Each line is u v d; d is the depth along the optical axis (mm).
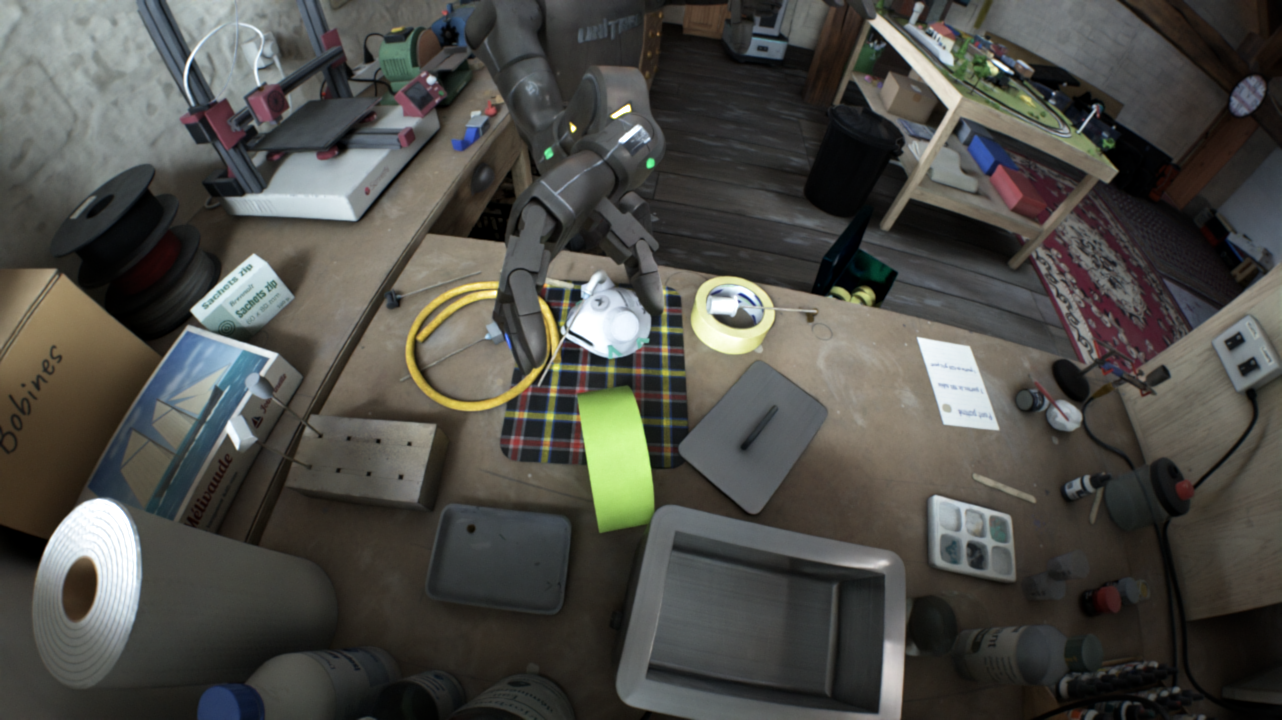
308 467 367
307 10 541
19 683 102
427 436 398
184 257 480
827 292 1399
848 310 581
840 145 1740
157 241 417
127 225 377
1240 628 314
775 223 1940
